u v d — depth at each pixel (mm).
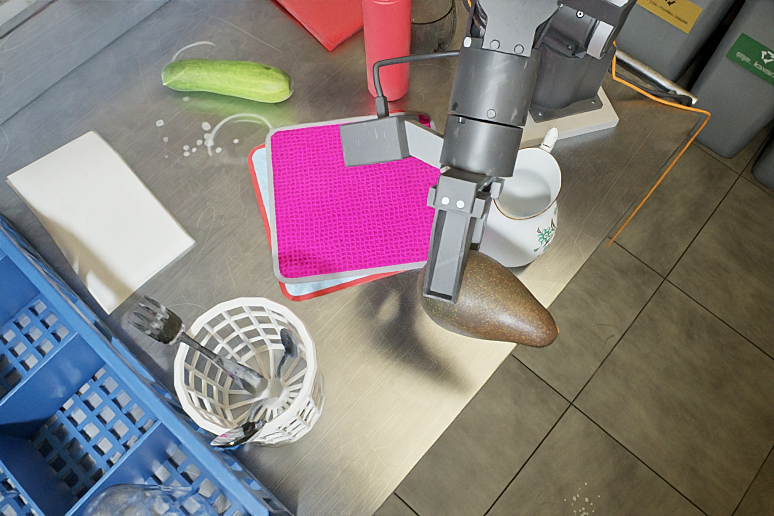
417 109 722
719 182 1693
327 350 600
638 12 1571
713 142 1710
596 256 1599
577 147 698
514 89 397
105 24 747
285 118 718
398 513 1340
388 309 617
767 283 1562
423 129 433
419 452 558
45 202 642
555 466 1378
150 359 597
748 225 1635
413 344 602
